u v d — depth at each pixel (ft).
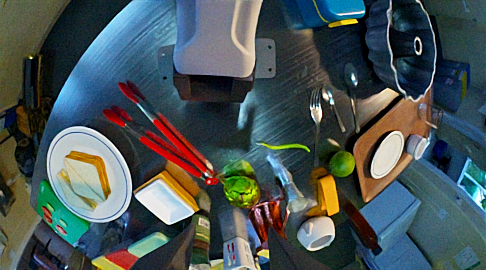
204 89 0.487
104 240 1.430
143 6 0.629
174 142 0.955
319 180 1.311
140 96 0.868
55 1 1.115
